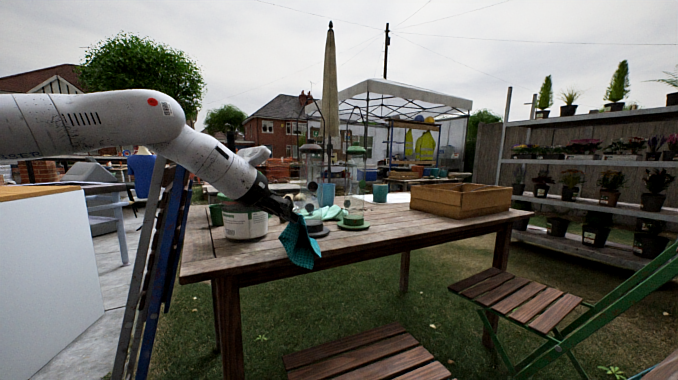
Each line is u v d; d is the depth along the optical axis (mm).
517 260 2486
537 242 2539
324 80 2934
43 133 276
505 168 5646
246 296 1751
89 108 299
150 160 3249
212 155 411
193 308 1598
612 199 2141
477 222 969
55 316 1217
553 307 876
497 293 960
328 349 662
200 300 1693
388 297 1767
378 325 1477
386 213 1098
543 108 2602
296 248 629
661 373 180
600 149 2386
